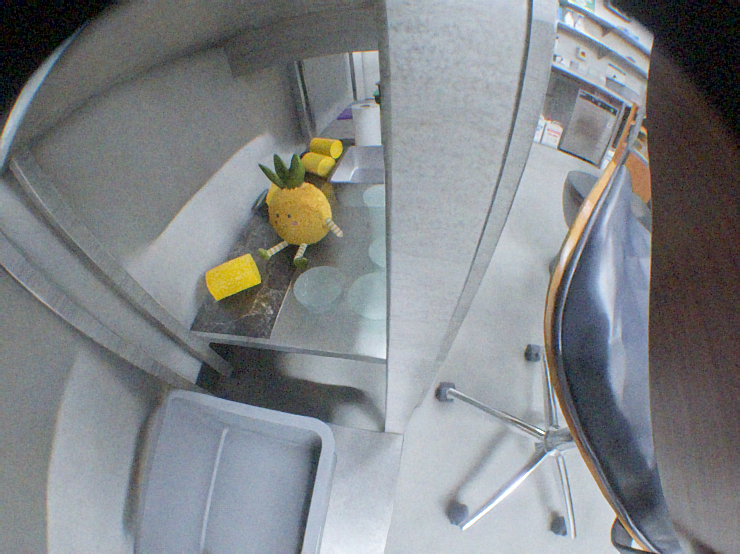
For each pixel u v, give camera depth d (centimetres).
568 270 16.5
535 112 8.6
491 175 5.5
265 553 39.3
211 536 40.6
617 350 15.4
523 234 99.7
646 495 12.5
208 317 62.1
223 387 80.3
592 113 97.9
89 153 20.1
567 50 66.4
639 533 12.9
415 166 5.9
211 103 43.8
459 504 58.7
